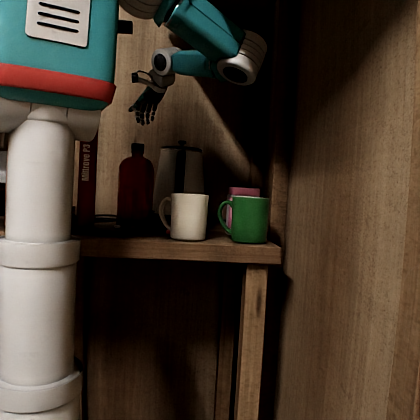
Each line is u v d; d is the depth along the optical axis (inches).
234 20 43.29
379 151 19.78
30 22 18.47
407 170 17.15
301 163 32.87
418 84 13.95
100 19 20.41
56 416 20.61
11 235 20.35
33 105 19.62
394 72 18.53
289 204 35.83
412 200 14.10
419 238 13.53
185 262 49.42
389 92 18.98
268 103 47.56
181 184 37.62
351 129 23.31
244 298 30.87
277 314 37.01
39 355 20.27
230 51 27.23
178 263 49.36
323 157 27.77
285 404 33.51
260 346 31.04
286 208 36.64
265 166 47.23
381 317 18.64
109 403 49.55
